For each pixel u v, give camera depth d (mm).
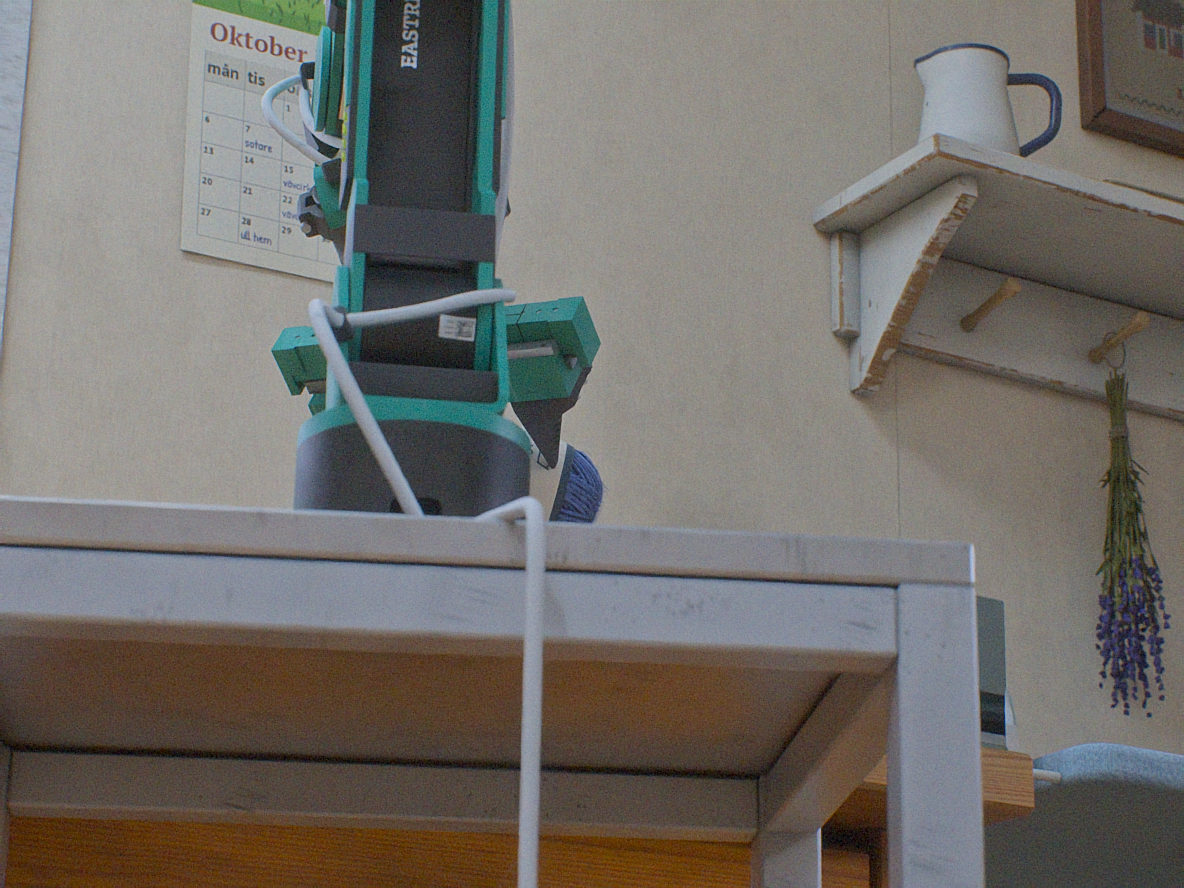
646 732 1180
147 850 1313
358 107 1190
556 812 1233
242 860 1335
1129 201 2491
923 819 944
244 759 1226
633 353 2404
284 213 2263
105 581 942
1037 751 2507
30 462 2093
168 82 2245
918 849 941
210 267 2217
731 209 2503
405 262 1201
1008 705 2004
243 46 2288
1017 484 2584
